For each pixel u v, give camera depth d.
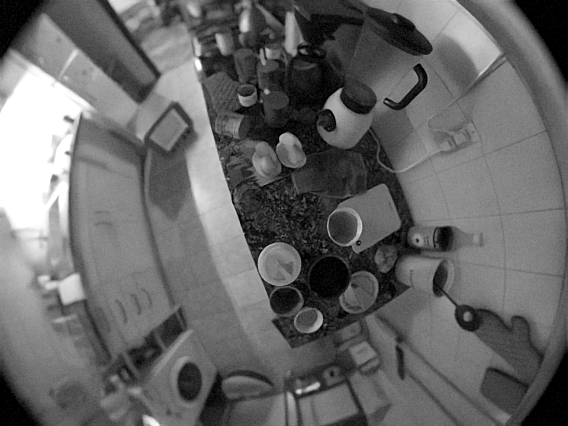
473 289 0.231
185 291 1.286
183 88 1.498
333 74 0.400
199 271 1.306
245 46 0.522
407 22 0.094
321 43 0.277
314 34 0.243
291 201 0.453
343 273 0.399
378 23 0.109
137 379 0.517
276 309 0.335
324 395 1.014
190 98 1.477
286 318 0.422
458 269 0.288
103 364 0.414
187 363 0.893
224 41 0.423
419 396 0.419
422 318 0.467
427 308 0.436
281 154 0.420
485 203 0.184
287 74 0.373
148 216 1.341
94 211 0.680
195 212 1.354
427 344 0.425
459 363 0.229
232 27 0.557
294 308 0.340
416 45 0.105
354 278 0.422
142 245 1.087
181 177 1.384
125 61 0.994
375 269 0.435
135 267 0.928
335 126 0.375
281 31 0.526
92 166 0.697
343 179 0.456
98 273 0.594
